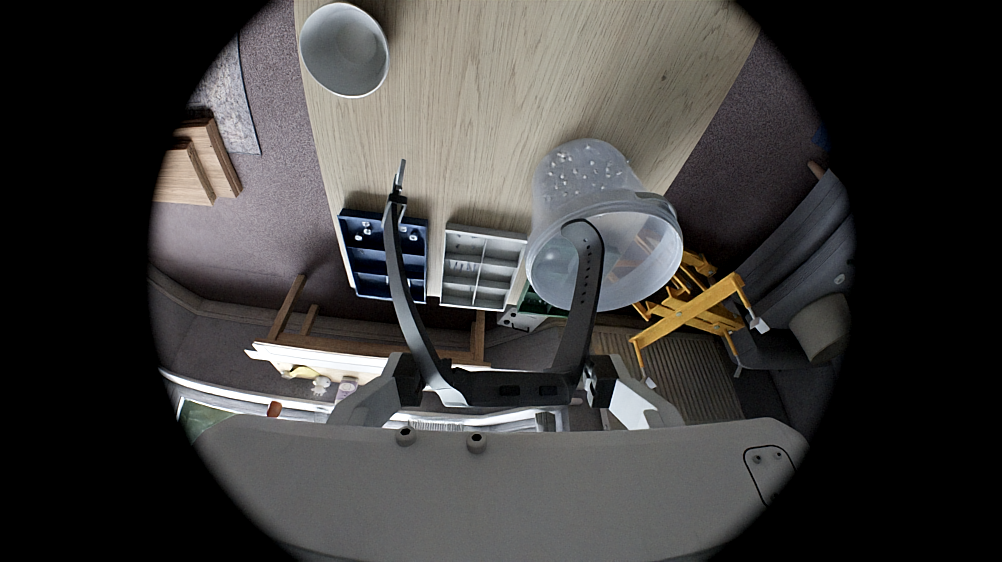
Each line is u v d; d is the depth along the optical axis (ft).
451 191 1.765
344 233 1.921
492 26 1.155
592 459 0.270
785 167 3.839
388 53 1.084
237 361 5.642
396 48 1.206
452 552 0.202
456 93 1.360
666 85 1.315
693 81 1.292
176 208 4.259
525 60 1.256
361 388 0.379
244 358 5.717
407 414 5.682
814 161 3.711
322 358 4.814
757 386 6.135
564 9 1.105
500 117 1.447
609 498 0.237
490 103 1.397
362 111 1.407
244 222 4.568
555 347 5.945
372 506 0.228
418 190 1.758
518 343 6.504
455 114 1.434
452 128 1.486
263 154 3.705
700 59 1.216
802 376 5.608
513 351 6.464
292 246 5.002
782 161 3.772
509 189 1.757
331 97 1.347
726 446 0.272
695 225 4.703
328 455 0.266
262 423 0.291
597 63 1.259
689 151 1.564
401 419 5.920
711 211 4.484
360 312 6.530
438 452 0.276
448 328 7.043
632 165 1.639
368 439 0.285
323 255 5.179
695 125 1.453
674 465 0.260
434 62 1.256
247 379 5.481
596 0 1.075
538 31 1.169
